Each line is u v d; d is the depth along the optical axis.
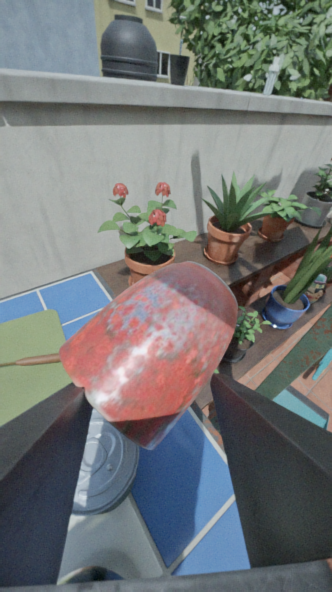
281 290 1.078
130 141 0.685
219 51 2.123
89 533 0.201
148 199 0.854
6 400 0.271
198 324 0.117
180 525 0.210
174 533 0.206
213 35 2.446
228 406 0.103
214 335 0.121
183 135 0.776
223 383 0.110
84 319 0.370
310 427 0.066
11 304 0.378
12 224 0.635
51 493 0.065
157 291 0.123
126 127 0.654
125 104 0.600
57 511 0.070
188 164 0.862
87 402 0.105
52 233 0.718
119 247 0.914
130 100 0.601
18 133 0.524
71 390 0.095
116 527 0.205
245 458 0.084
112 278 0.861
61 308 0.382
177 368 0.109
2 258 0.675
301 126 1.118
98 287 0.426
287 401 1.024
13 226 0.640
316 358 0.368
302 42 1.844
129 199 0.807
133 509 0.215
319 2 2.401
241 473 0.086
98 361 0.104
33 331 0.343
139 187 0.800
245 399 0.088
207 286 0.128
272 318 1.040
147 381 0.103
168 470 0.239
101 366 0.103
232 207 0.840
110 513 0.211
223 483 0.235
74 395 0.089
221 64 2.196
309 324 1.382
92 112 0.584
